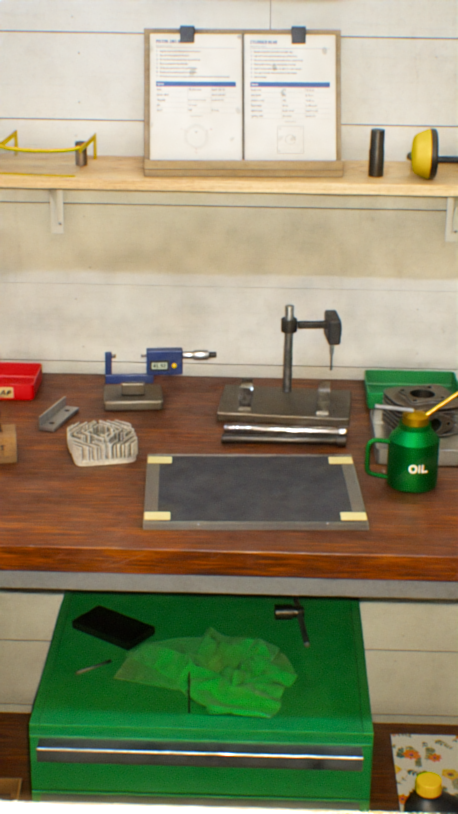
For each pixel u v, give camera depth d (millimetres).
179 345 2699
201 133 2427
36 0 2485
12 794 2677
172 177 2408
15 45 2513
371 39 2492
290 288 2654
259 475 2282
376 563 2071
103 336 2697
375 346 2688
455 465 2346
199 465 2314
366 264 2633
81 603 2623
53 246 2639
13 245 2640
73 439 2346
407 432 2235
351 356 2696
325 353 2696
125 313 2680
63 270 2654
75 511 2181
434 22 2478
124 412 2543
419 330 2675
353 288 2650
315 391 2602
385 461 2346
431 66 2505
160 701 2337
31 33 2505
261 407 2528
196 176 2414
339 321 2540
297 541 2100
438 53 2497
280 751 2238
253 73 2432
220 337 2691
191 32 2427
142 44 2506
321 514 2158
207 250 2633
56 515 2168
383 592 2135
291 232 2616
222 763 2237
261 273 2645
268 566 2078
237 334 2688
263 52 2433
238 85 2430
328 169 2417
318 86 2436
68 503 2206
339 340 2552
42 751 2239
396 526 2148
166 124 2425
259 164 2410
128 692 2360
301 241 2622
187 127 2427
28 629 2923
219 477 2273
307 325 2554
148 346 2701
